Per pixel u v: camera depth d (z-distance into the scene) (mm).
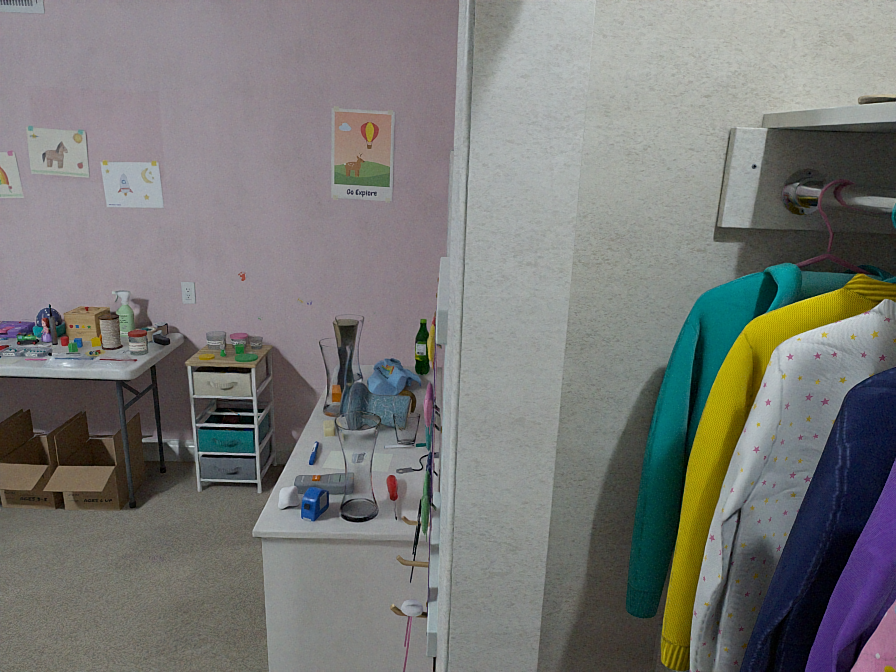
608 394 948
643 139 849
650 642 1071
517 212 721
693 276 901
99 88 3067
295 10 2981
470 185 712
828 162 841
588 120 842
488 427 793
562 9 664
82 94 3074
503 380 776
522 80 683
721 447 687
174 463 3572
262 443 3328
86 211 3225
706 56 822
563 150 703
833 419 625
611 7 805
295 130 3128
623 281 902
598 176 862
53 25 2990
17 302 3351
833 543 515
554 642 1070
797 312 664
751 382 694
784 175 845
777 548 673
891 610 412
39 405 3510
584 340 925
